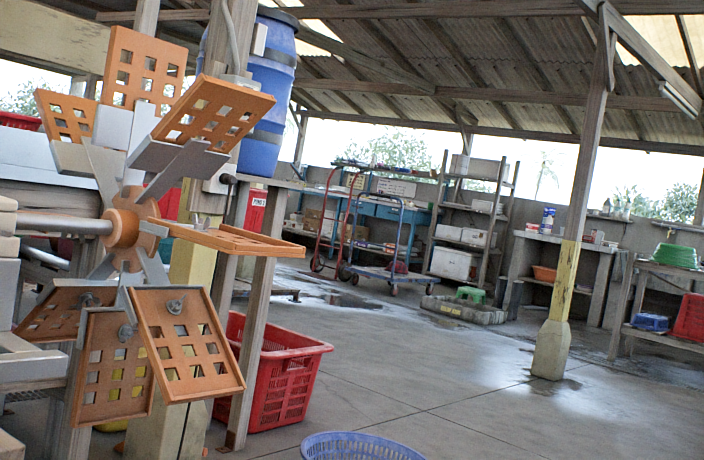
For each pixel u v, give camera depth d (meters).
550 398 3.826
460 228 8.265
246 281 5.410
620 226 7.532
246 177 2.106
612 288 7.007
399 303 6.360
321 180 10.121
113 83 1.132
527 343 5.440
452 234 8.310
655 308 7.259
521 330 6.034
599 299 7.068
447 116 9.021
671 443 3.348
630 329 5.202
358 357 4.002
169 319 1.081
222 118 1.070
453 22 6.619
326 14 5.643
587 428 3.362
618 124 7.523
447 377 3.898
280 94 2.176
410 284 7.963
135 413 1.216
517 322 6.466
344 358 3.919
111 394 2.292
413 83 7.555
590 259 7.704
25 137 1.606
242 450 2.366
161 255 2.352
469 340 5.138
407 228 9.177
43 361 0.889
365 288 6.963
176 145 1.070
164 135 1.042
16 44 1.555
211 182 1.849
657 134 7.439
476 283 8.071
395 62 7.933
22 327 1.234
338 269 7.122
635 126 7.273
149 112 1.188
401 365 3.991
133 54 1.152
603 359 5.316
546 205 8.052
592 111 4.255
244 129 1.119
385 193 9.415
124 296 1.046
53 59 1.628
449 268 8.277
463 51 7.142
